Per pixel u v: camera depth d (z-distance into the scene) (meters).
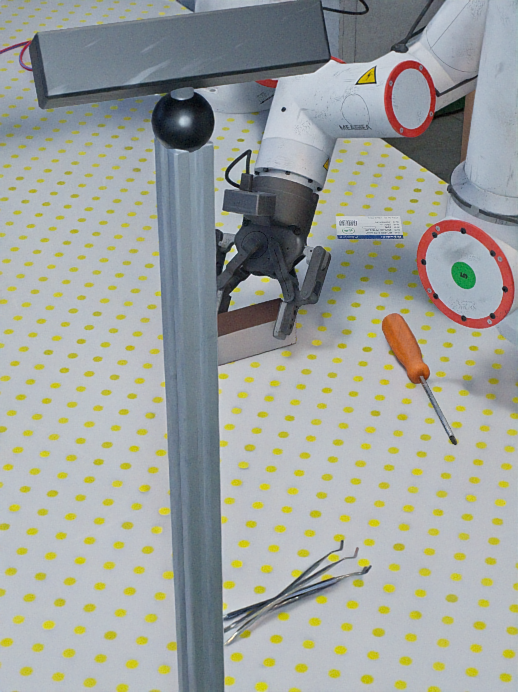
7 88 2.255
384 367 1.685
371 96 1.617
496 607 1.384
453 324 1.753
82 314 1.771
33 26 2.438
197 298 0.733
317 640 1.352
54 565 1.430
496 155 1.476
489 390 1.650
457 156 3.675
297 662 1.331
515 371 1.678
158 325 1.752
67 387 1.656
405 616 1.375
